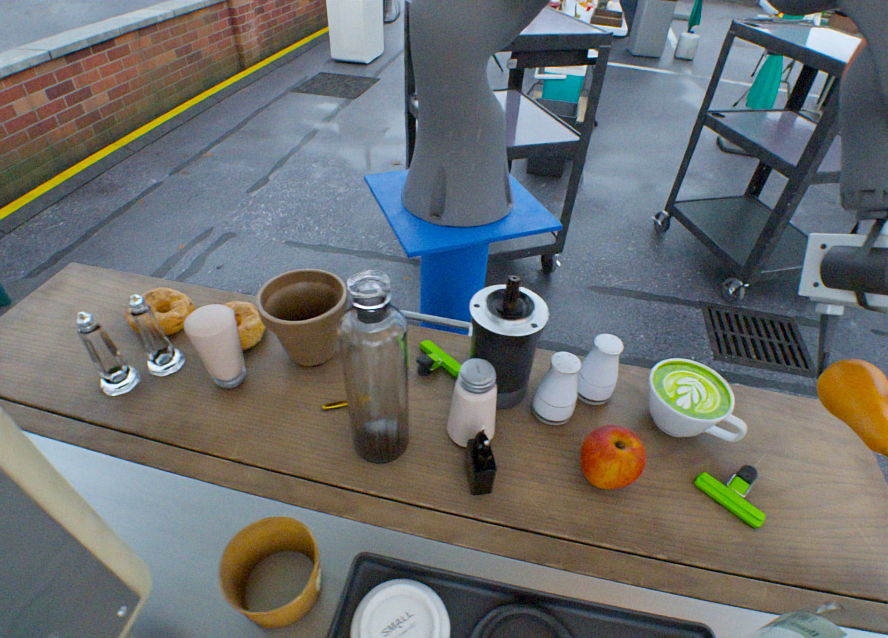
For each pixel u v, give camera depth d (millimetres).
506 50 1581
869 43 404
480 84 821
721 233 2370
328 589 456
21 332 687
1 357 650
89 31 3043
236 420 593
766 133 2099
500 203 982
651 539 502
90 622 320
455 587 457
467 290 1139
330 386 639
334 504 519
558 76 3088
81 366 645
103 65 3120
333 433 586
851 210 484
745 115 2261
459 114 850
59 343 675
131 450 555
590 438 527
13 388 611
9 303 2011
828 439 603
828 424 621
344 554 481
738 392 658
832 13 4276
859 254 463
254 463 552
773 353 2074
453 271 1093
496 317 540
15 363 643
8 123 2598
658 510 527
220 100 4005
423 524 507
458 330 1218
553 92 3174
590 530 508
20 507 256
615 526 512
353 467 553
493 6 742
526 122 2040
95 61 3055
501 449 578
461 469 557
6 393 605
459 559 482
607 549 499
